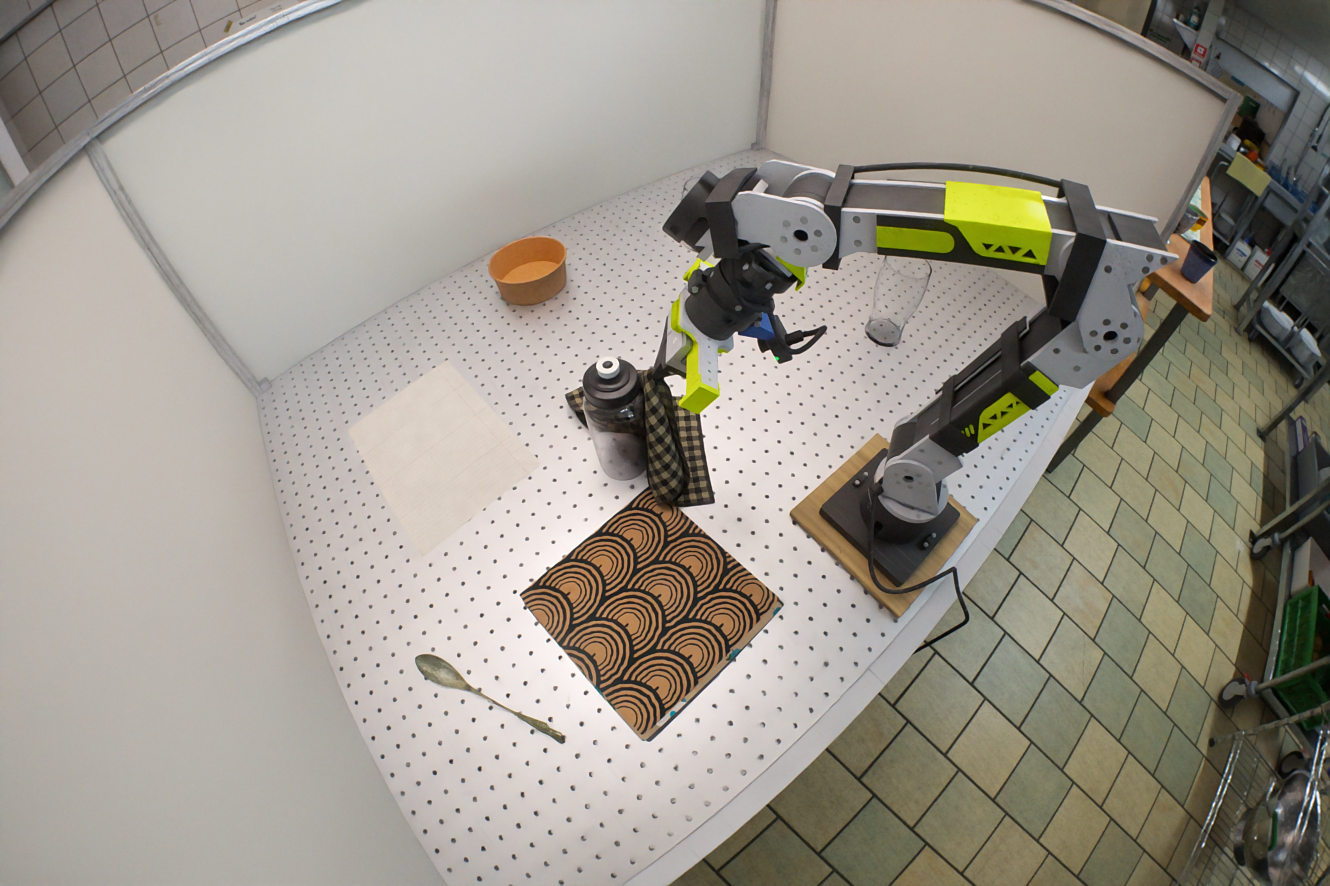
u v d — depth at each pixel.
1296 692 0.717
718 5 0.886
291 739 0.348
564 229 1.037
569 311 0.881
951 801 1.008
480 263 0.977
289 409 0.767
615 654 0.548
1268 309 1.906
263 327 0.736
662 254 0.972
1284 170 1.852
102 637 0.190
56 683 0.130
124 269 0.404
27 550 0.148
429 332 0.861
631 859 0.430
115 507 0.267
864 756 1.100
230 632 0.359
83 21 0.504
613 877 0.412
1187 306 0.847
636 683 0.529
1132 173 0.599
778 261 0.400
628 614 0.575
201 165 0.490
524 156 0.894
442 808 0.442
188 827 0.168
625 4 0.774
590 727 0.503
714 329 0.459
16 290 0.182
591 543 0.627
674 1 0.824
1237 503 1.433
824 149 1.136
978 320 0.871
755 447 0.709
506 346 0.832
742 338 0.833
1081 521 1.444
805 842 0.987
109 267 0.364
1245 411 1.734
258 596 0.452
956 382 0.449
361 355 0.835
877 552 0.588
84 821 0.096
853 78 0.943
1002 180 0.827
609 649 0.551
